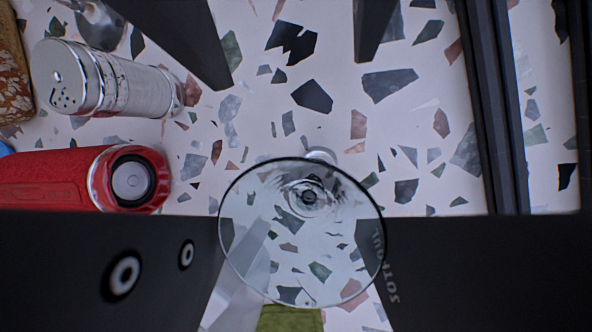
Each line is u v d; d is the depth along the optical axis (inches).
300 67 7.21
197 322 2.31
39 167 7.11
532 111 6.20
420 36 6.31
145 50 8.18
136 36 8.12
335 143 7.60
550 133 6.24
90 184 6.46
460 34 6.05
